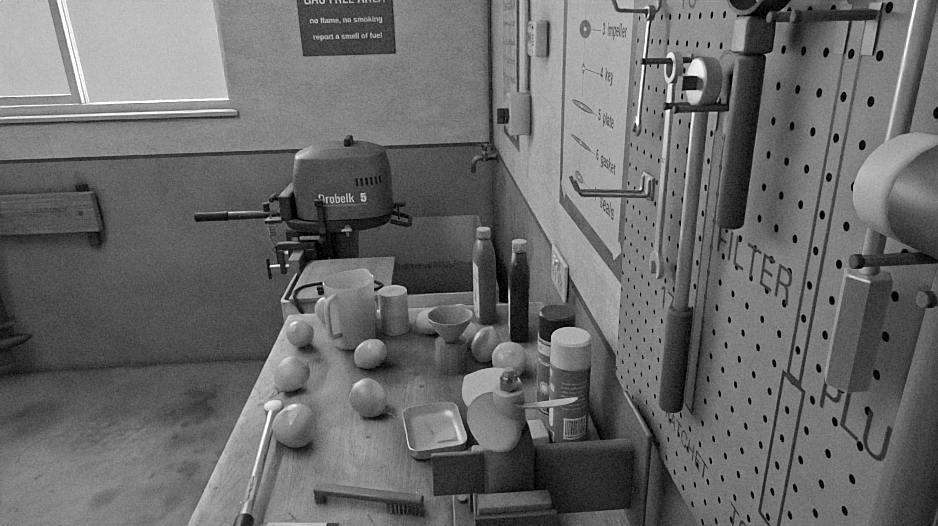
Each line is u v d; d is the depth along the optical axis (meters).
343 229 2.225
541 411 1.135
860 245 0.376
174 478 2.345
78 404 2.835
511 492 0.768
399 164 2.884
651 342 0.759
